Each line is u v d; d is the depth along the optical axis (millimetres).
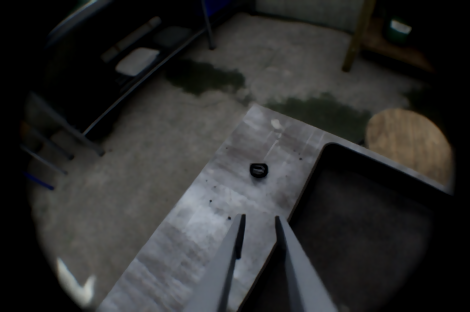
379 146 533
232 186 270
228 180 275
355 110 1338
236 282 211
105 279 950
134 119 1527
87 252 1032
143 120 1509
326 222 229
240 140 307
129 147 1388
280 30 1961
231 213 251
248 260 221
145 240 1045
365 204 233
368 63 1580
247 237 235
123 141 1424
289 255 68
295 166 275
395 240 207
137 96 1667
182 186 1189
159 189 1195
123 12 1641
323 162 266
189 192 272
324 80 1518
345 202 238
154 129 1448
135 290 214
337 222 227
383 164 220
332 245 215
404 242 204
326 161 267
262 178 271
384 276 190
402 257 196
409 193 225
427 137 528
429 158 494
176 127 1433
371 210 229
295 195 254
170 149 1339
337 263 205
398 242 205
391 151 521
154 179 1234
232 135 314
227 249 70
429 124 549
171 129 1429
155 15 1928
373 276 192
